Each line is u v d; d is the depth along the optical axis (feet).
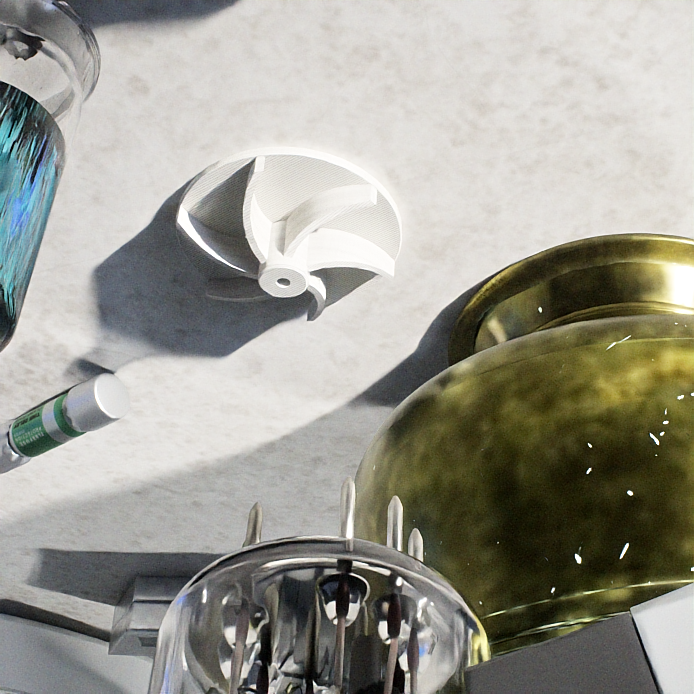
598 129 0.747
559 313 0.845
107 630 1.460
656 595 0.601
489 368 0.713
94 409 0.970
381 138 0.766
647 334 0.681
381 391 0.998
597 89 0.720
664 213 0.806
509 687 0.188
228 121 0.760
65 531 1.242
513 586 0.636
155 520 1.207
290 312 0.918
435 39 0.697
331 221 0.821
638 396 0.653
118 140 0.777
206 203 0.813
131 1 0.682
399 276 0.877
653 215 0.808
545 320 0.851
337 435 1.057
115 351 0.971
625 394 0.656
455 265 0.864
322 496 1.147
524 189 0.796
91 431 0.997
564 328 0.709
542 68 0.710
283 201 0.808
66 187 0.816
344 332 0.935
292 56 0.713
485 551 0.655
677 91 0.716
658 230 0.820
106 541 1.254
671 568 0.604
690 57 0.692
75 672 1.389
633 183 0.785
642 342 0.676
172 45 0.710
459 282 0.879
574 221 0.819
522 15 0.678
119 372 0.995
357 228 0.826
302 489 1.138
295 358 0.966
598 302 0.832
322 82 0.730
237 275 0.873
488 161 0.777
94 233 0.854
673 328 0.682
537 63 0.707
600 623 0.194
